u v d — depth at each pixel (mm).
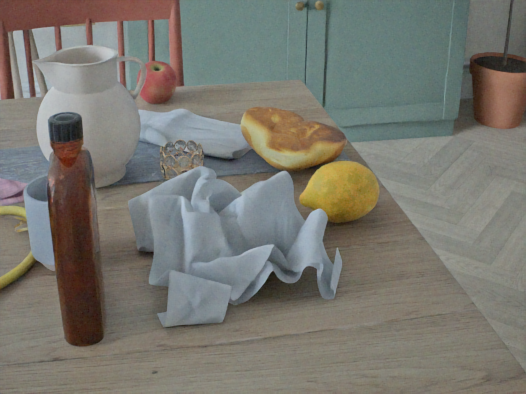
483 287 2227
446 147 3132
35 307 807
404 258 904
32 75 1627
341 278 866
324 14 2877
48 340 758
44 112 1011
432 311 809
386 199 1037
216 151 1134
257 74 2931
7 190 1037
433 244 2445
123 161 1045
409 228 967
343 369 726
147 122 1259
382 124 3155
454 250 2413
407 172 2916
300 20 2868
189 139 1197
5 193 1031
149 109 1324
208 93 1397
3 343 751
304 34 2894
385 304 821
